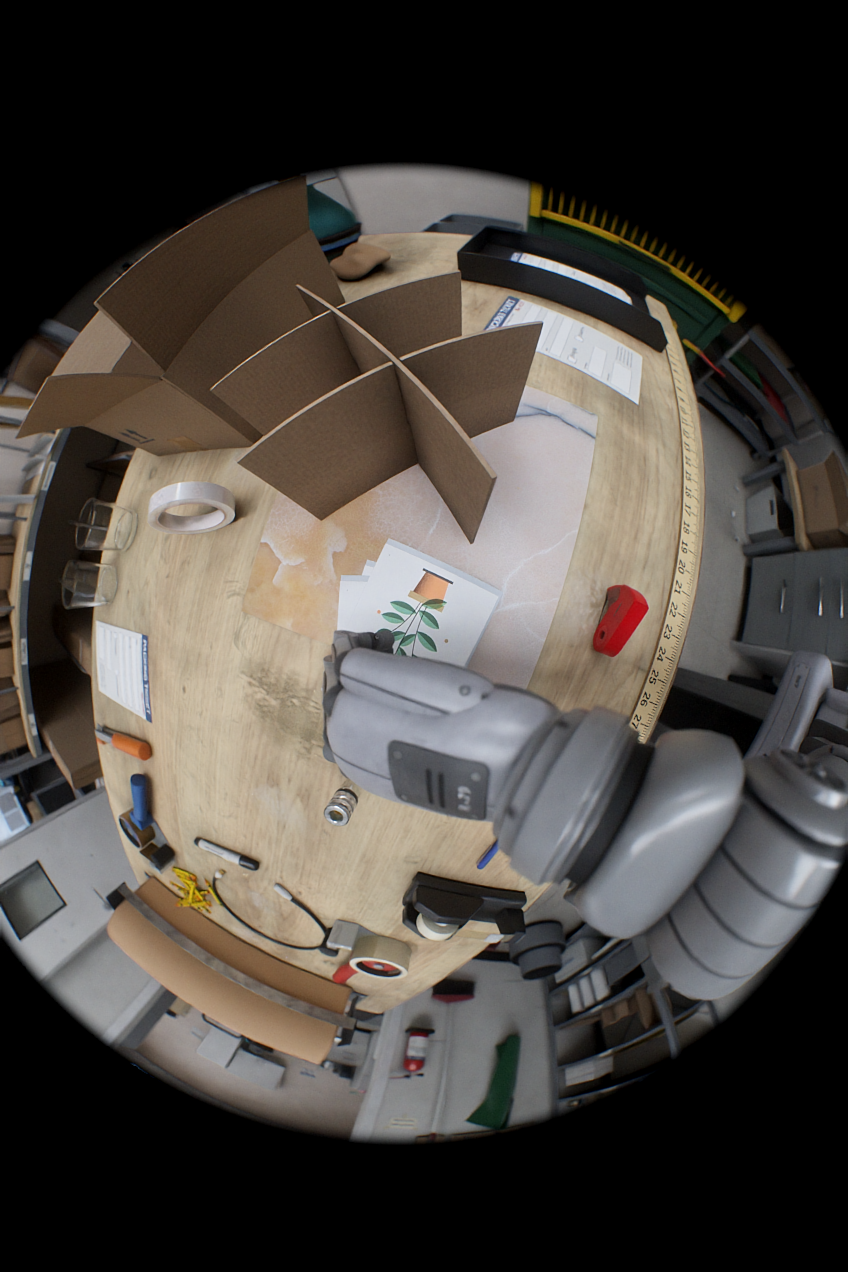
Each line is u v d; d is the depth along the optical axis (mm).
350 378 195
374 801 302
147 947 254
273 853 342
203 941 362
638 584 231
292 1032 220
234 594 297
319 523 269
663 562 222
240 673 308
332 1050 1469
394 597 255
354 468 210
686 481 195
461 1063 424
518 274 143
